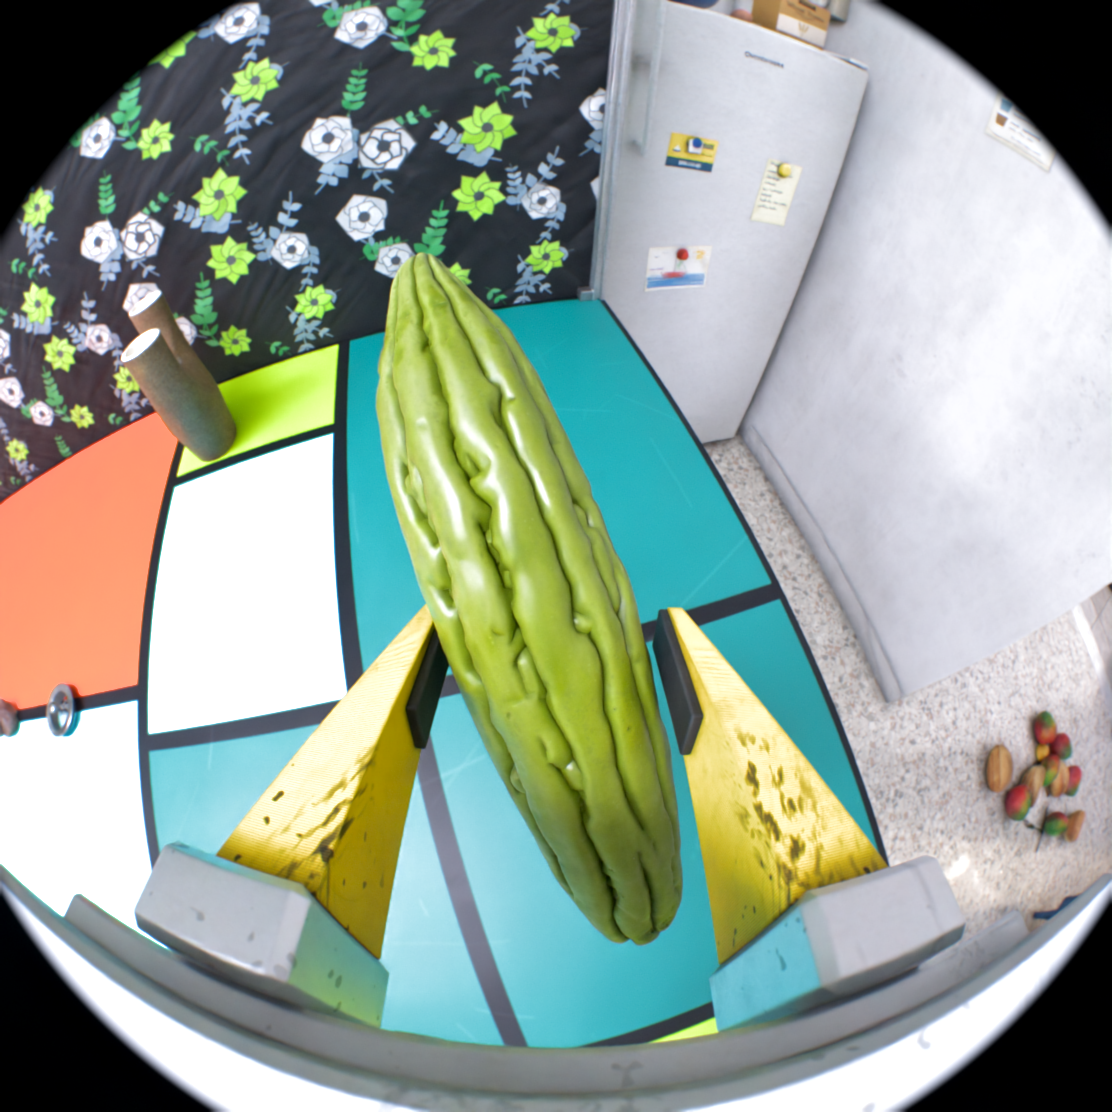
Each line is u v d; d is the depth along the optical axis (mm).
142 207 282
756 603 411
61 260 257
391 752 62
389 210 446
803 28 368
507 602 71
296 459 478
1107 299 258
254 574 406
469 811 319
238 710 341
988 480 646
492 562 71
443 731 348
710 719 67
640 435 505
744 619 403
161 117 199
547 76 335
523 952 266
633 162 591
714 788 62
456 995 244
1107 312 269
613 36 289
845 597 1166
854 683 1080
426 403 70
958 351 622
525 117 382
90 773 284
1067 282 323
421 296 74
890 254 678
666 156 587
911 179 522
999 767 865
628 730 78
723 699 68
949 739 987
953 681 1073
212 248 384
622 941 101
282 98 262
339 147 348
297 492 455
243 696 348
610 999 246
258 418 512
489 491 69
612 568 80
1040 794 855
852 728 1020
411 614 395
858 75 400
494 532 70
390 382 75
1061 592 508
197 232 355
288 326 535
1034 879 707
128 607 378
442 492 69
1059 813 755
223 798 302
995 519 648
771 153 589
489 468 69
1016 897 694
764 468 1405
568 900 288
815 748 345
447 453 69
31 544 408
